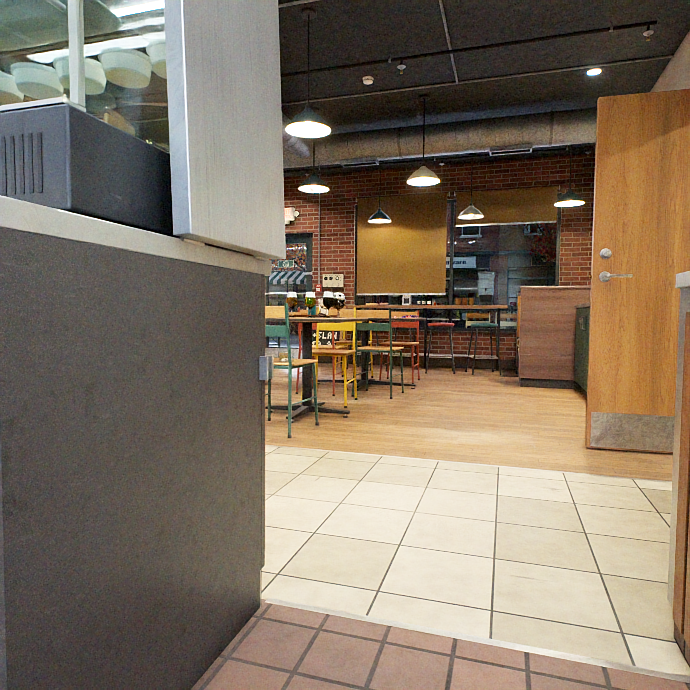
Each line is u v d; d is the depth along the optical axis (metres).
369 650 1.183
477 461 2.735
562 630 1.266
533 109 5.561
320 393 5.070
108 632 0.829
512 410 4.238
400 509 2.046
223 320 1.142
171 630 0.988
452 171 7.589
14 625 0.668
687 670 1.128
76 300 0.750
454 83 4.918
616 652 1.186
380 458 2.775
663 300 2.869
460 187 7.566
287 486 2.309
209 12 1.013
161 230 0.986
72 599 0.757
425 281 7.723
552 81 4.900
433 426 3.594
